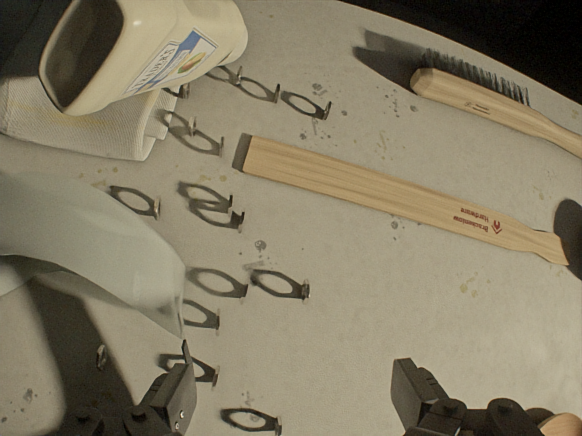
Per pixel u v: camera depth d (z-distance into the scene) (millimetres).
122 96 166
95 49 119
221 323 208
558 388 238
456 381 224
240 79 253
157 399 110
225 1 183
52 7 239
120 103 224
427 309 235
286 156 241
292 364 209
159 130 229
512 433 79
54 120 214
